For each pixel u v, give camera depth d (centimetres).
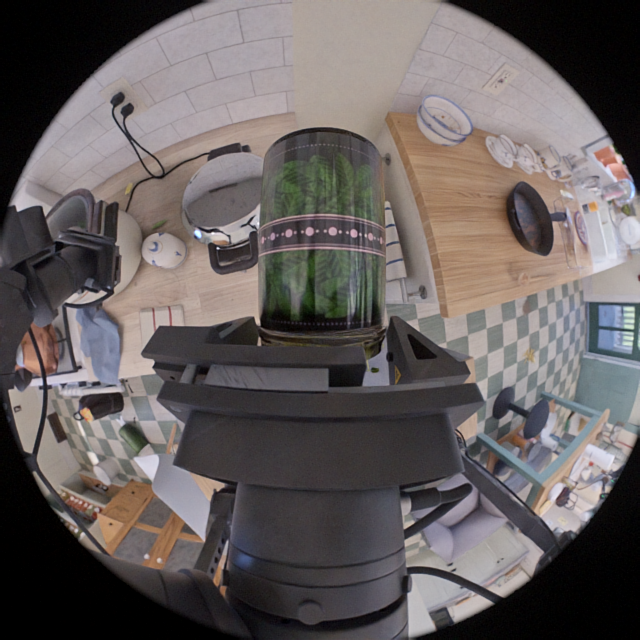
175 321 41.2
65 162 20.6
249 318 11.5
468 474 32.3
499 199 48.2
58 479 77.3
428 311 143.0
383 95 37.9
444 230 46.7
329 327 9.6
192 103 28.4
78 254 13.9
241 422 5.2
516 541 109.3
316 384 6.0
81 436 118.4
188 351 6.6
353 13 14.1
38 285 8.4
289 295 9.6
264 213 10.2
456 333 146.2
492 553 112.6
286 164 8.9
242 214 32.1
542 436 134.7
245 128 40.4
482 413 154.0
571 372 171.8
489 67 20.7
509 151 44.4
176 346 6.7
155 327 40.7
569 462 68.3
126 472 125.9
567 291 162.5
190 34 11.8
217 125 38.5
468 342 147.8
